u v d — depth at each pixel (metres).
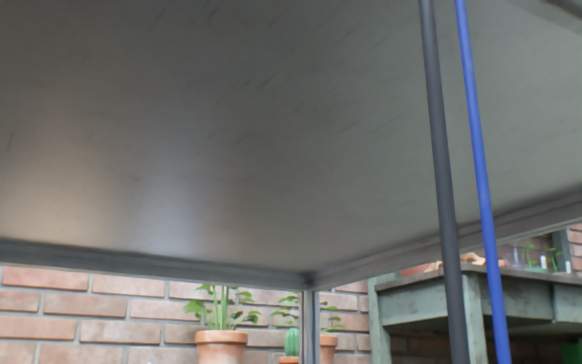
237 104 0.694
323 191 0.992
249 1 0.513
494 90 0.666
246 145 0.808
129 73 0.626
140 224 1.173
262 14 0.531
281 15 0.532
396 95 0.676
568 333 2.449
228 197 1.018
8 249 1.305
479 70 0.625
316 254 1.433
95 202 1.039
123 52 0.588
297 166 0.883
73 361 1.763
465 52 0.237
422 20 0.228
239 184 0.956
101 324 1.832
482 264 2.066
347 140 0.794
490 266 0.205
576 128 0.763
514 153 0.841
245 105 0.696
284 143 0.802
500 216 1.132
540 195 1.019
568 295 2.166
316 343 1.623
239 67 0.616
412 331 2.428
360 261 1.477
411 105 0.699
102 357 1.806
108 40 0.568
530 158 0.859
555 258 3.010
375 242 1.325
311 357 1.602
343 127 0.755
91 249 1.369
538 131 0.771
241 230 1.221
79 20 0.537
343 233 1.249
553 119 0.738
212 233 1.242
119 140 0.789
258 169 0.893
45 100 0.681
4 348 1.683
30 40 0.567
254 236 1.268
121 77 0.634
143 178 0.927
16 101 0.683
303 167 0.887
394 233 1.252
